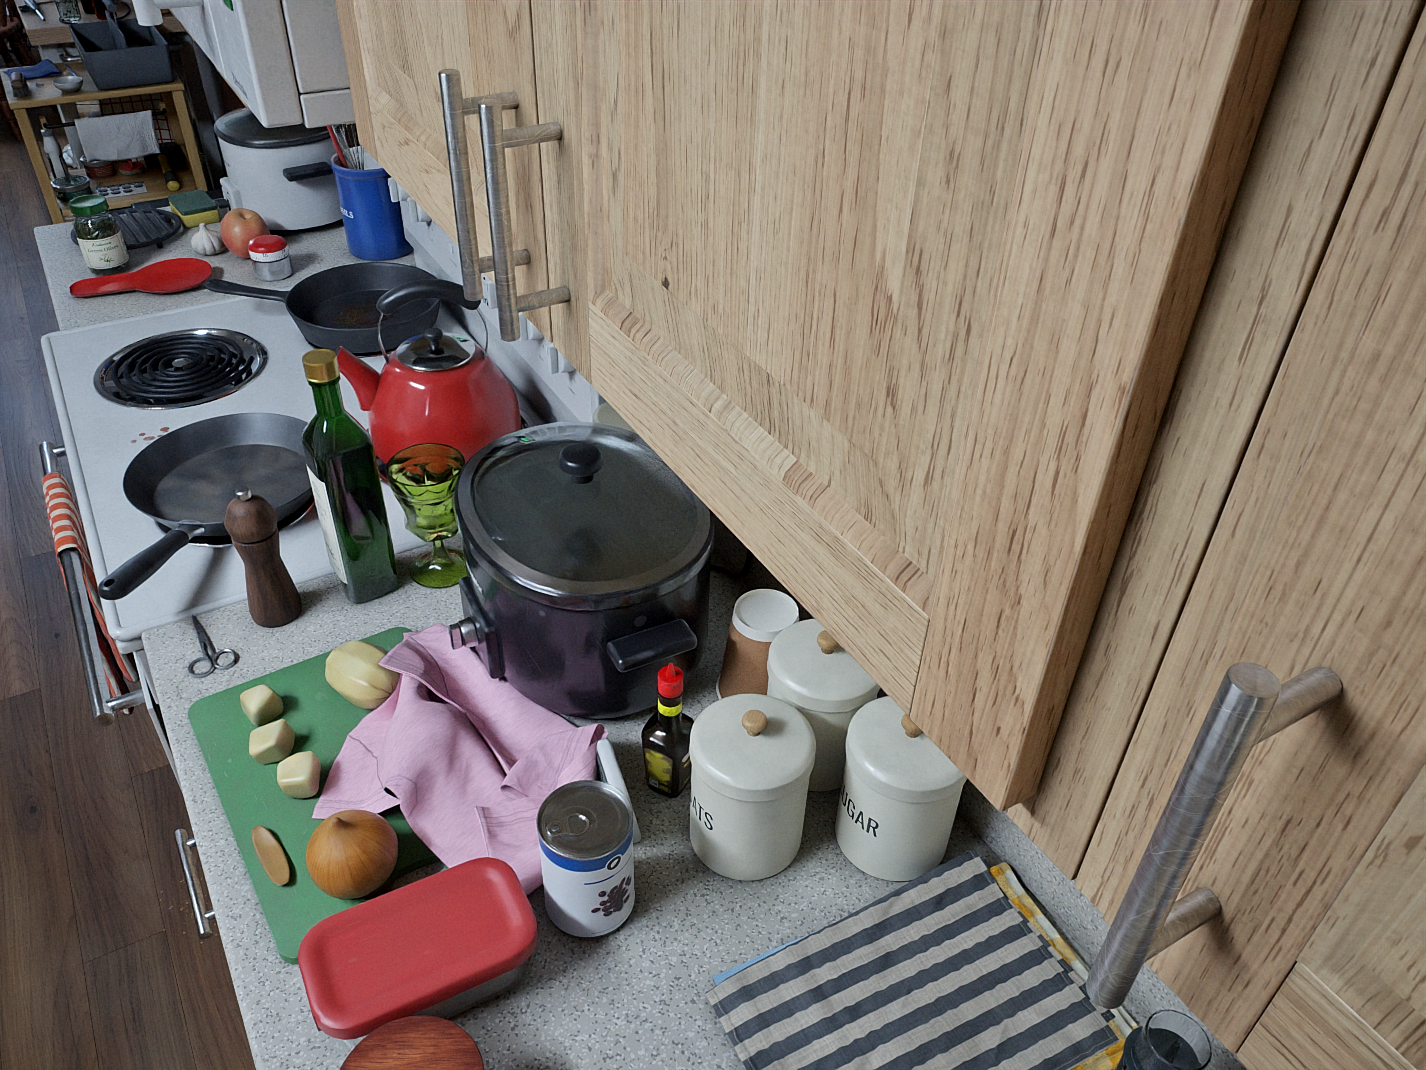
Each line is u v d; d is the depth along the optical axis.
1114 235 0.298
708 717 0.926
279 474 1.386
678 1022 0.855
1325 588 0.273
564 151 0.599
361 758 1.033
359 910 0.847
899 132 0.362
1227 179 0.277
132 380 1.563
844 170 0.393
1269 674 0.255
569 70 0.564
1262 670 0.256
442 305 1.797
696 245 0.504
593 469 1.041
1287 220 0.275
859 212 0.393
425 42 0.752
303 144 1.893
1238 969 0.338
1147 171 0.283
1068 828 0.423
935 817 0.910
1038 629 0.373
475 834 0.963
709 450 0.553
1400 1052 0.296
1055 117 0.303
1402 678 0.263
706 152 0.472
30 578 2.613
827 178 0.403
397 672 1.074
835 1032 0.840
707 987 0.878
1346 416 0.255
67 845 2.034
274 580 1.159
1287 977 0.323
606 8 0.523
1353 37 0.249
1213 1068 0.817
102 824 2.073
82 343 1.663
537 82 0.604
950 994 0.866
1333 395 0.257
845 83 0.379
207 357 1.622
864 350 0.415
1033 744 0.405
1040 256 0.323
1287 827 0.306
